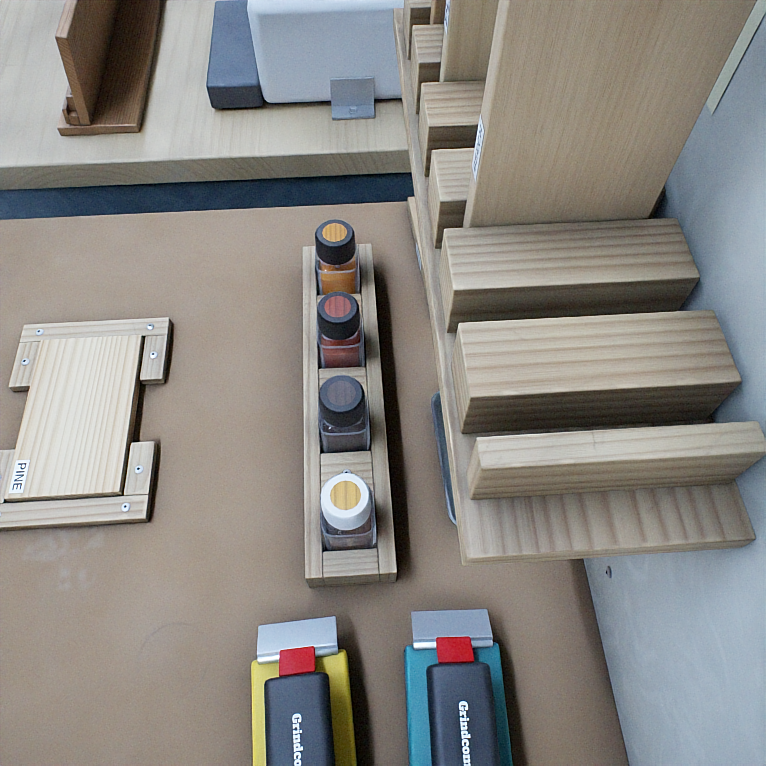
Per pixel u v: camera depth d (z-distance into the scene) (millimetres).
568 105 262
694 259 314
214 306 620
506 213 313
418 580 492
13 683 456
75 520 505
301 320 613
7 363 587
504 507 283
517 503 283
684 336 285
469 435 300
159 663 462
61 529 511
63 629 474
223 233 667
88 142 735
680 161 322
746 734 292
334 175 758
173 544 505
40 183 739
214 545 505
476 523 279
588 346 282
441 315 334
